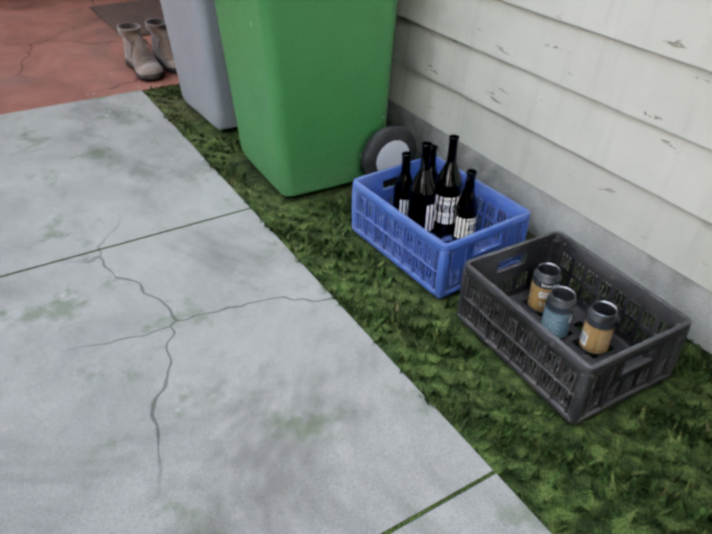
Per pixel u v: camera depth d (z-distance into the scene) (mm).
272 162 1999
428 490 1208
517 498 1198
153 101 2693
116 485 1202
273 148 1946
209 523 1143
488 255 1533
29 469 1225
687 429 1345
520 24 1734
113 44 3267
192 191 2088
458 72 1998
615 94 1538
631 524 1165
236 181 2156
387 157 2070
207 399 1376
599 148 1625
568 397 1310
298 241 1876
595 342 1467
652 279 1605
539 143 1804
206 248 1830
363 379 1433
